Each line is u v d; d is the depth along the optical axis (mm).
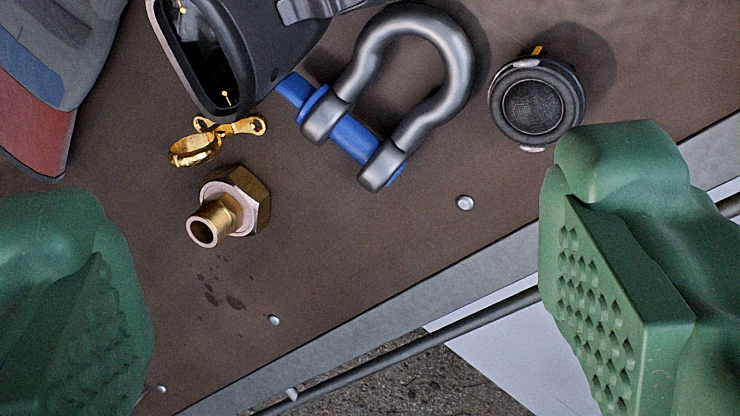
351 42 374
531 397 678
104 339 88
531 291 450
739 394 61
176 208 517
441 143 383
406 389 1495
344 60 382
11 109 488
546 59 310
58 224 88
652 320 68
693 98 311
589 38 317
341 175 427
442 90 347
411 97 375
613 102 328
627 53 313
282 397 1728
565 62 328
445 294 441
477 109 361
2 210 91
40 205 91
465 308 654
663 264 77
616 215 87
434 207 409
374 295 472
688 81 308
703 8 289
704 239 82
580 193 90
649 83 316
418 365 1436
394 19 337
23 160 514
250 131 437
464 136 374
